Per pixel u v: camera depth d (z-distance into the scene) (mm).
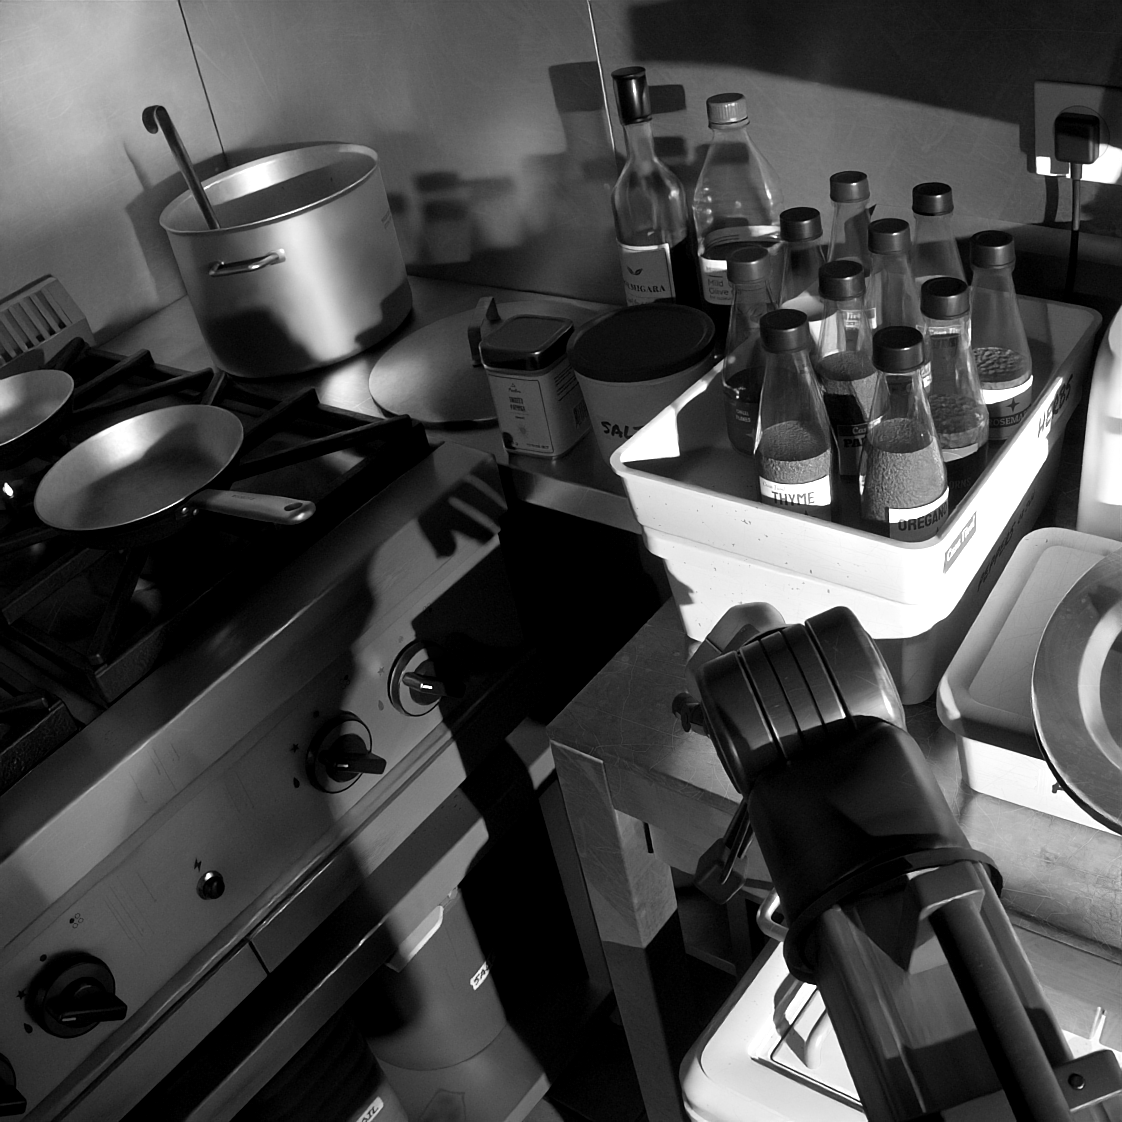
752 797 454
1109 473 785
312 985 1086
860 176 895
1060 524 925
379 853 1124
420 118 1408
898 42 997
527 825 1704
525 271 1451
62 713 881
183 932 972
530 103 1294
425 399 1251
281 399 1231
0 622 998
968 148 1016
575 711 859
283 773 1024
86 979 871
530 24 1229
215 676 916
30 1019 861
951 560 725
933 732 778
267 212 1522
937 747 767
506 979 1537
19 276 1480
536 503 1150
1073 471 978
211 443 1114
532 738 1306
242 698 938
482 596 1181
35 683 956
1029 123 965
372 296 1383
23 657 990
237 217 1504
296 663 976
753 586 812
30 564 1147
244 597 1001
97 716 908
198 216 1456
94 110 1498
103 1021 869
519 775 1264
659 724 834
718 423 908
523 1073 1482
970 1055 351
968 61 967
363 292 1371
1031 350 927
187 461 1117
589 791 865
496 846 1682
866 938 386
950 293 712
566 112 1271
